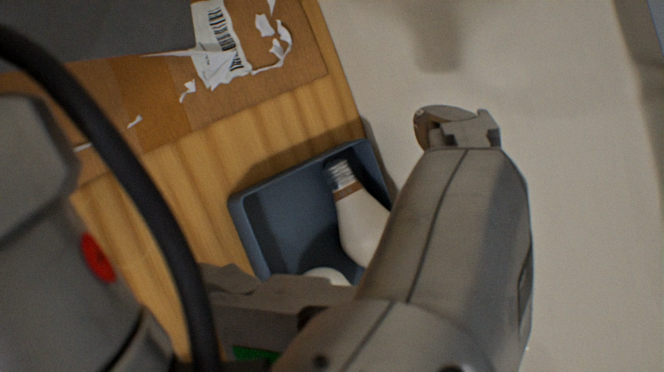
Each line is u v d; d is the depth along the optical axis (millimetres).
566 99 399
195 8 471
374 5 506
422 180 172
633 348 427
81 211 410
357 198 521
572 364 488
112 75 425
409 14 480
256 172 505
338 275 490
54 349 85
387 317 125
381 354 113
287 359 120
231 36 492
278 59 520
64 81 100
